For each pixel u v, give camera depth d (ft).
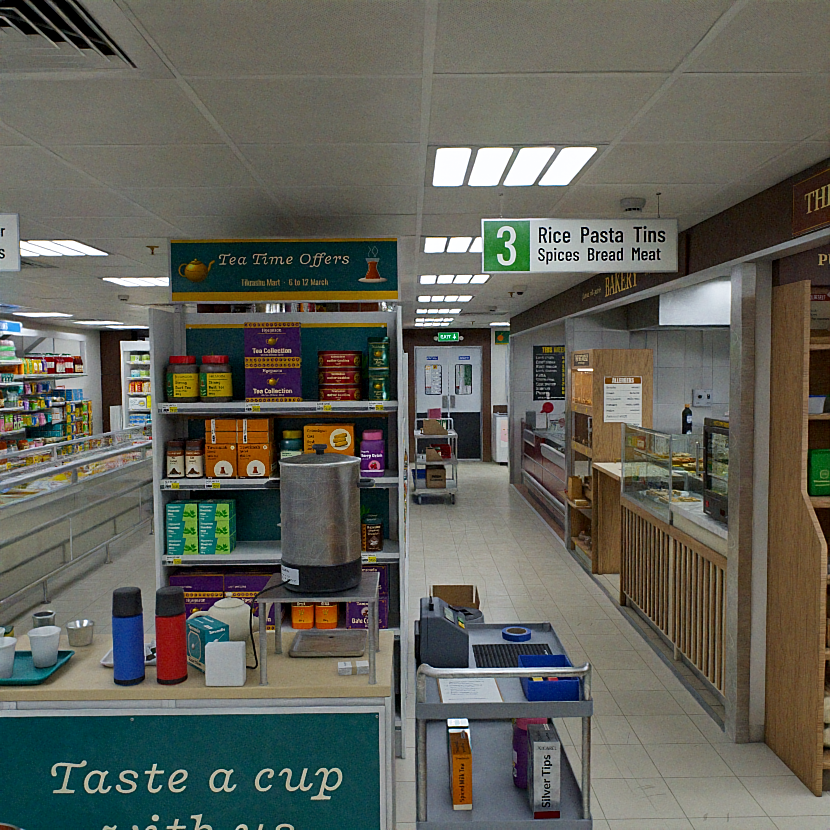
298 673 7.119
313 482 6.853
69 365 38.275
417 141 8.410
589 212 12.365
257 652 7.658
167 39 5.757
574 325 24.287
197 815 6.845
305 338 12.135
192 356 11.441
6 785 6.813
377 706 6.813
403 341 47.554
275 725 6.808
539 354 38.398
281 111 7.392
